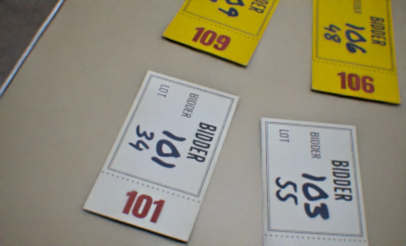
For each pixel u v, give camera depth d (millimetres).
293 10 533
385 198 438
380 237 420
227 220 417
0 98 456
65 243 397
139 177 429
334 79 493
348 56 509
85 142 441
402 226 426
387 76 501
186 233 407
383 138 467
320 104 479
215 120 461
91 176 426
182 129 454
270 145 453
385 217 429
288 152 451
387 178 447
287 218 422
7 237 395
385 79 499
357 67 503
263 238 412
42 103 456
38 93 461
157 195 422
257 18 523
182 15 517
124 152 439
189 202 422
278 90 483
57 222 405
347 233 419
